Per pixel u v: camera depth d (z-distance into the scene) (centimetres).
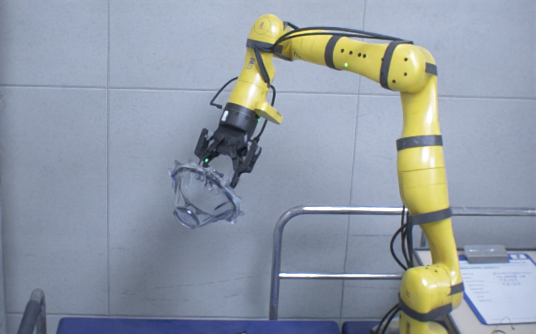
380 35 181.2
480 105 234.7
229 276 244.2
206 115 232.1
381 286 247.2
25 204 236.2
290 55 200.0
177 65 228.3
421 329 176.9
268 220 240.4
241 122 194.5
